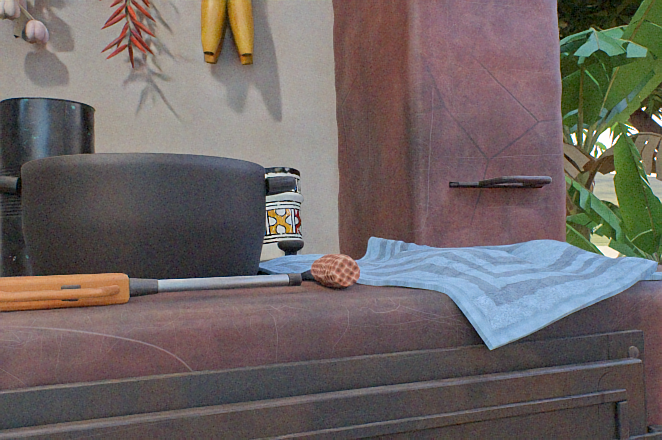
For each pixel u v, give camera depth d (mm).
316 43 1155
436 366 390
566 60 4184
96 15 1021
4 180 530
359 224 988
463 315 410
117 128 1024
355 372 371
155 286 394
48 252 502
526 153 873
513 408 389
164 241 492
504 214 855
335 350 377
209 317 355
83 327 331
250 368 349
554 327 435
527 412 392
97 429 307
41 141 663
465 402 381
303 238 1129
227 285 413
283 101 1127
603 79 4150
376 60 917
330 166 1154
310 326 373
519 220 863
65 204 489
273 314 368
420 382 378
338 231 1077
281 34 1131
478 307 406
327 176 1151
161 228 490
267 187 594
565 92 4489
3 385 314
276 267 668
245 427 333
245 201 543
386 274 527
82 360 327
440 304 407
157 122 1047
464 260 471
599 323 448
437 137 822
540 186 867
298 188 834
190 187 501
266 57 1120
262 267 669
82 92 1008
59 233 492
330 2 1168
